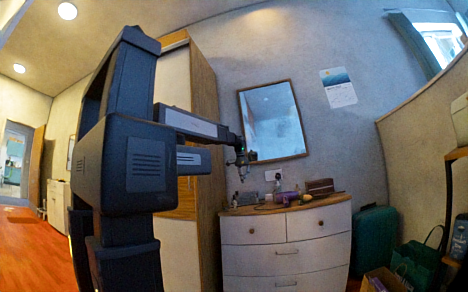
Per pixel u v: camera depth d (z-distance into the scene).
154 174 0.279
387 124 0.870
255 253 0.813
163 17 2.162
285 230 0.800
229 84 1.758
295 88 1.463
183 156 0.476
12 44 1.850
